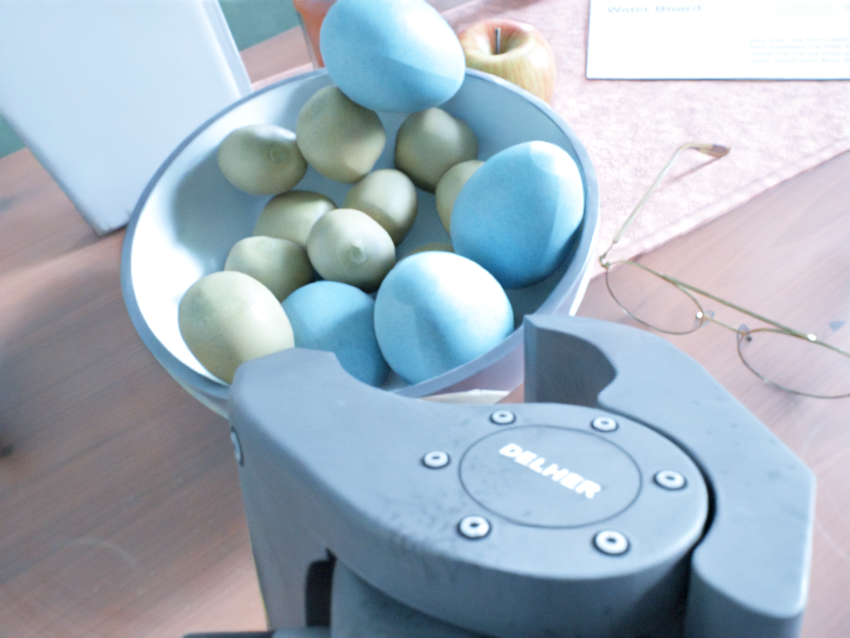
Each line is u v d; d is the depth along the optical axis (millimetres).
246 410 114
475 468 90
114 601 279
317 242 294
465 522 78
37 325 381
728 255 350
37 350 370
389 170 347
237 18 589
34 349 370
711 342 320
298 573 104
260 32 609
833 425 287
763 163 383
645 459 90
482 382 238
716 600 66
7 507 312
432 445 96
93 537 298
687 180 382
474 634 76
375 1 287
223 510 298
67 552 295
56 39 324
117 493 310
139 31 343
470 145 343
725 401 105
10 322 385
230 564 283
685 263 351
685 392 109
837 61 426
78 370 357
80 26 326
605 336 140
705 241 358
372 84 298
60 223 434
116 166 386
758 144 393
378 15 285
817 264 340
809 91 415
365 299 281
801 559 69
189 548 289
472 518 78
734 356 314
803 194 370
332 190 392
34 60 325
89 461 322
